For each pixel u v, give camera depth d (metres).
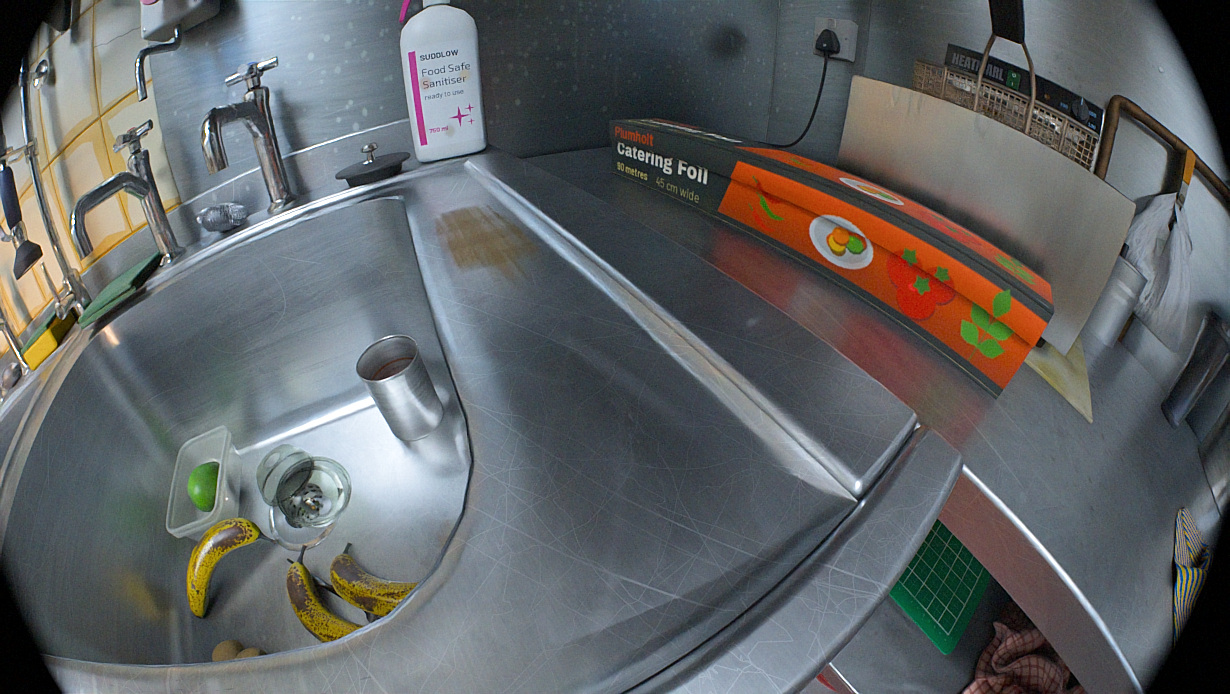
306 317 0.393
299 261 0.354
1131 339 0.188
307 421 0.452
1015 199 0.165
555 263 0.217
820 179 0.227
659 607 0.080
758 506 0.102
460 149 0.430
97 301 0.182
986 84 0.168
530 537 0.096
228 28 0.206
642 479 0.111
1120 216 0.078
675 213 0.349
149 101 0.176
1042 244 0.154
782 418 0.116
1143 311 0.136
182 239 0.302
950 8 0.292
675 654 0.067
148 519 0.208
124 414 0.222
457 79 0.372
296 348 0.403
